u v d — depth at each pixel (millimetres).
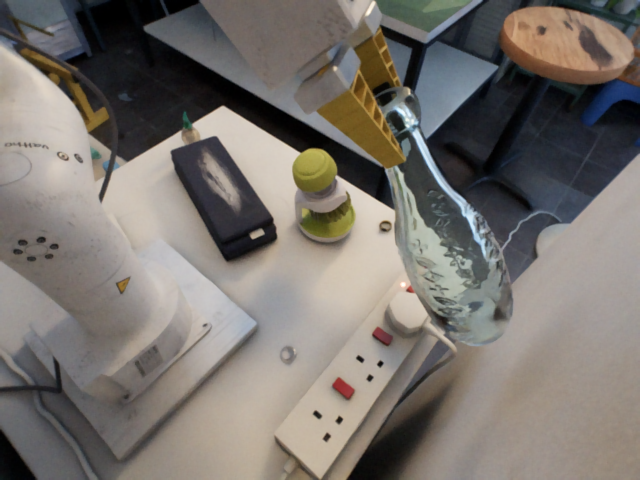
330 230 589
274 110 2361
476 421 344
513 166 2175
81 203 283
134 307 386
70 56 2454
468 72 2284
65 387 446
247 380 476
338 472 425
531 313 416
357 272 573
